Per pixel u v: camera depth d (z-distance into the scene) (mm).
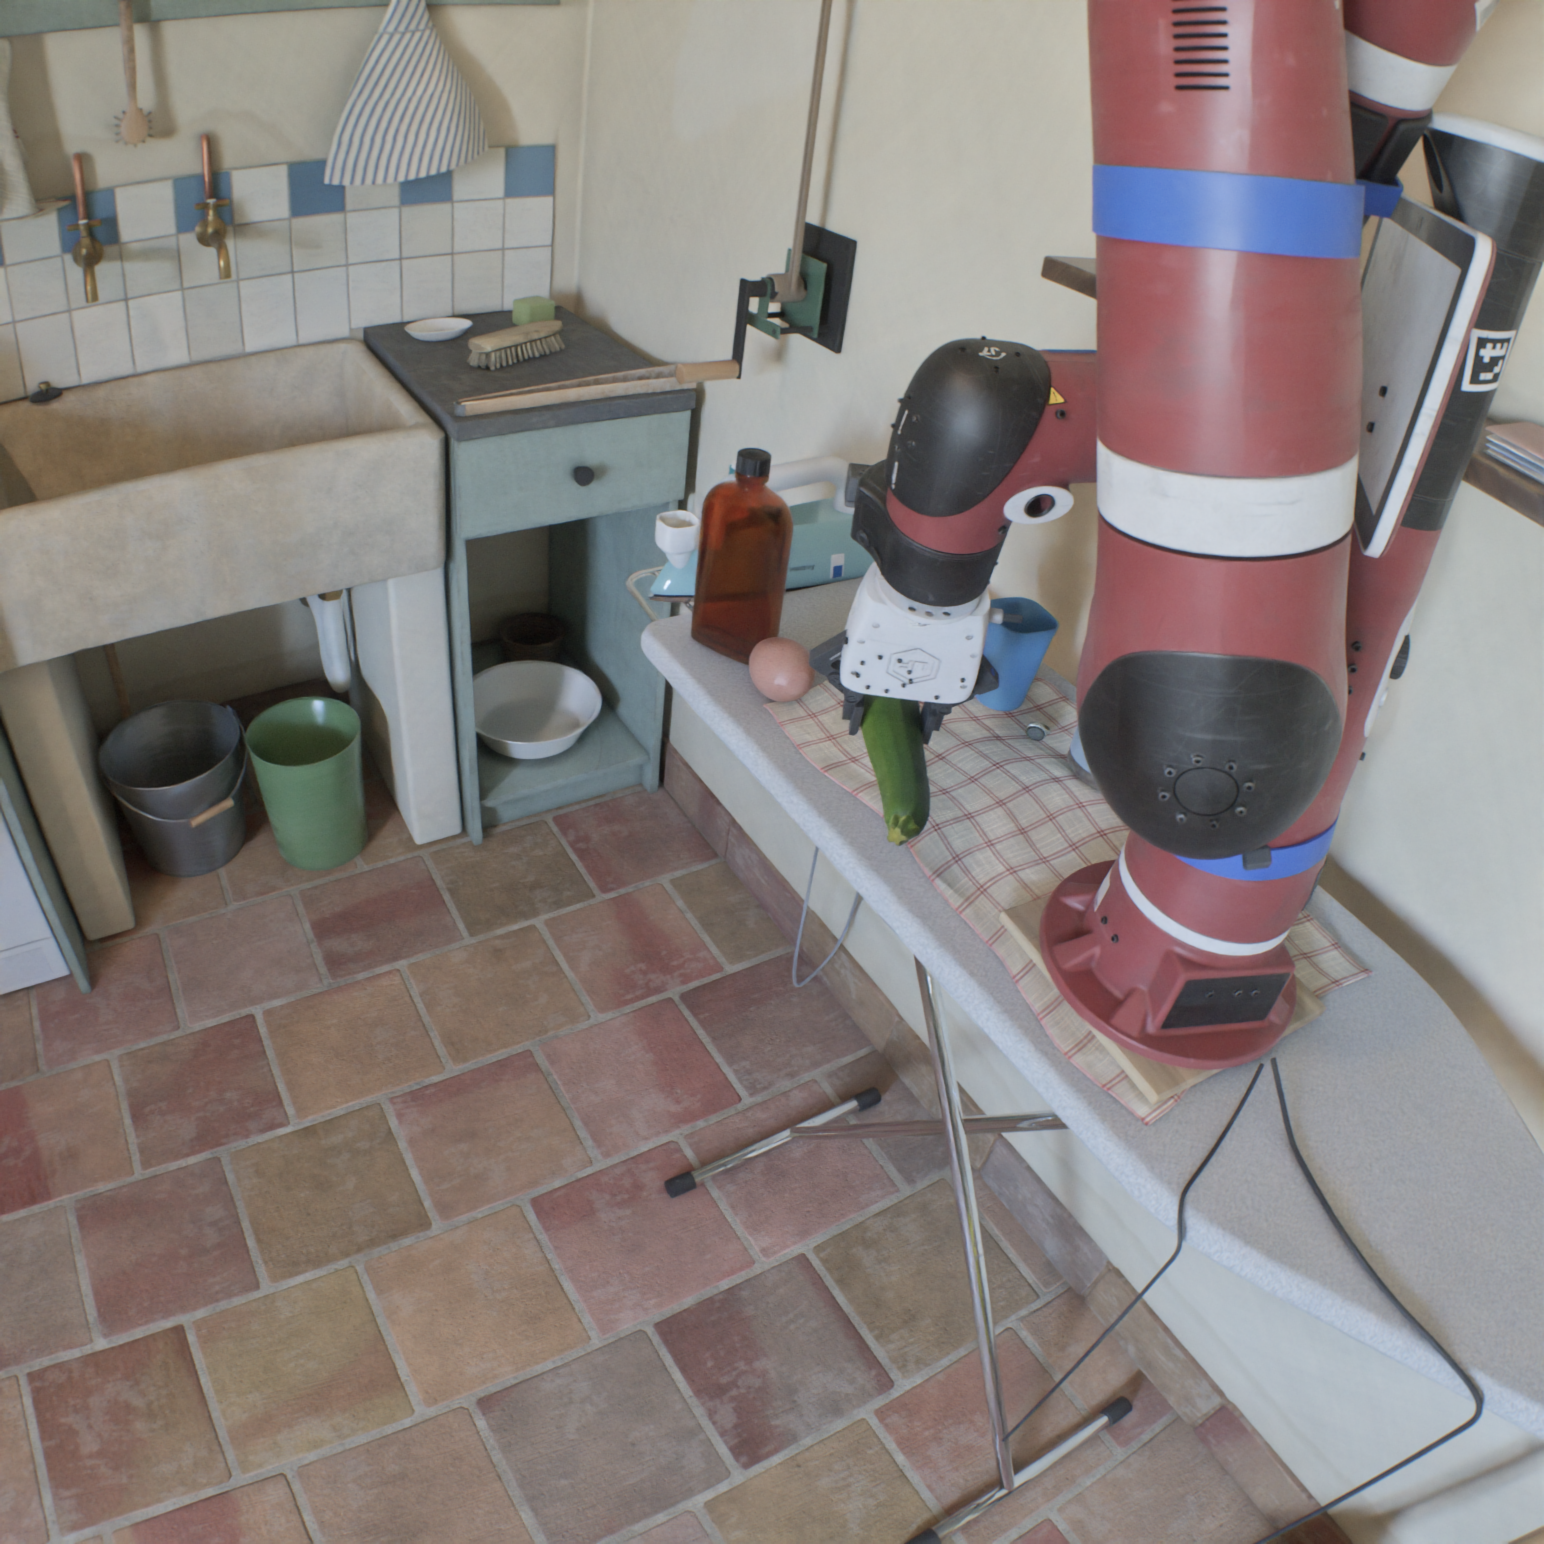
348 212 1749
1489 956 833
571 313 2038
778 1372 1362
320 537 1559
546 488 1699
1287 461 352
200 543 1460
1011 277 1126
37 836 1608
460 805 2126
